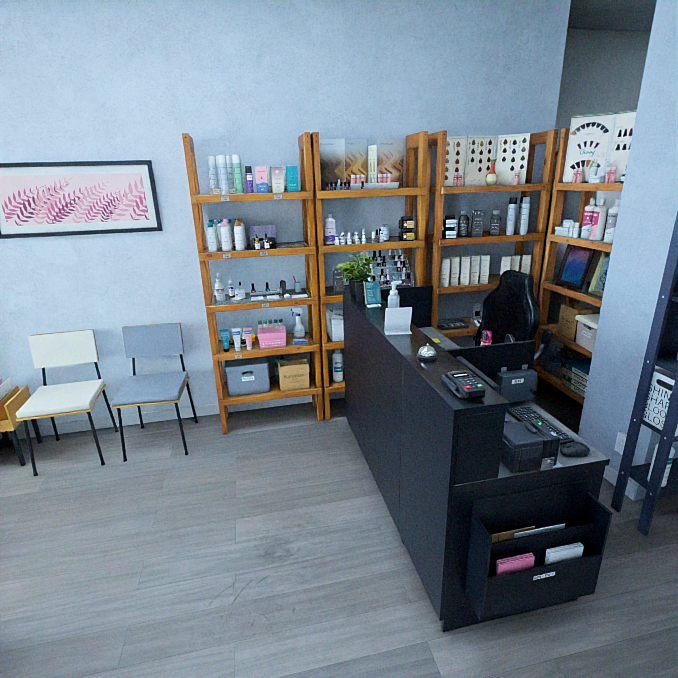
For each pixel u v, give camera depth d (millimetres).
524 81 3268
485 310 3285
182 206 3053
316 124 3063
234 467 2924
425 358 1862
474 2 3023
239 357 3113
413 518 2002
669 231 2162
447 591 1752
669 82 2089
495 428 1531
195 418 3459
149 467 2950
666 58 2091
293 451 3078
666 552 2177
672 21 2046
